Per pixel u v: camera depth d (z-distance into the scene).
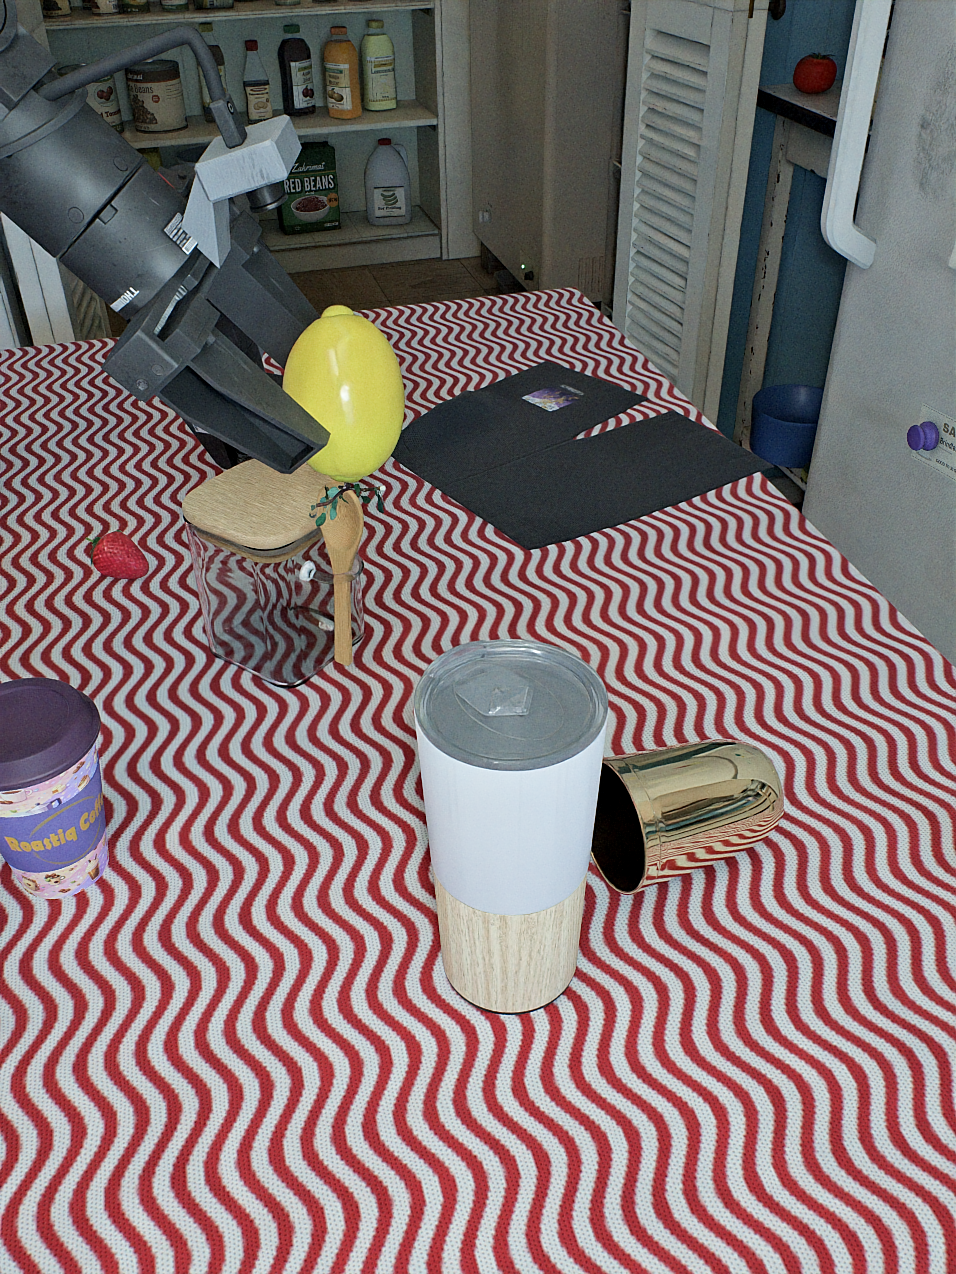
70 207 0.454
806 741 0.759
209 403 0.491
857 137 1.099
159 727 0.779
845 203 1.136
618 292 2.080
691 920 0.639
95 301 1.792
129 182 0.462
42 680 0.636
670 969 0.612
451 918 0.559
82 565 0.948
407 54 3.632
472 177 3.558
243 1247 0.497
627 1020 0.587
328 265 3.669
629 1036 0.579
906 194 1.113
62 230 0.460
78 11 3.197
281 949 0.626
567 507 1.010
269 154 0.446
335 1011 0.594
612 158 2.799
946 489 1.133
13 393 1.230
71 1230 0.504
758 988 0.602
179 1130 0.541
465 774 0.482
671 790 0.619
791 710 0.785
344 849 0.686
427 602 0.897
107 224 0.460
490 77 3.203
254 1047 0.577
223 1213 0.509
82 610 0.895
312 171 3.553
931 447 1.129
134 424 1.164
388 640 0.857
